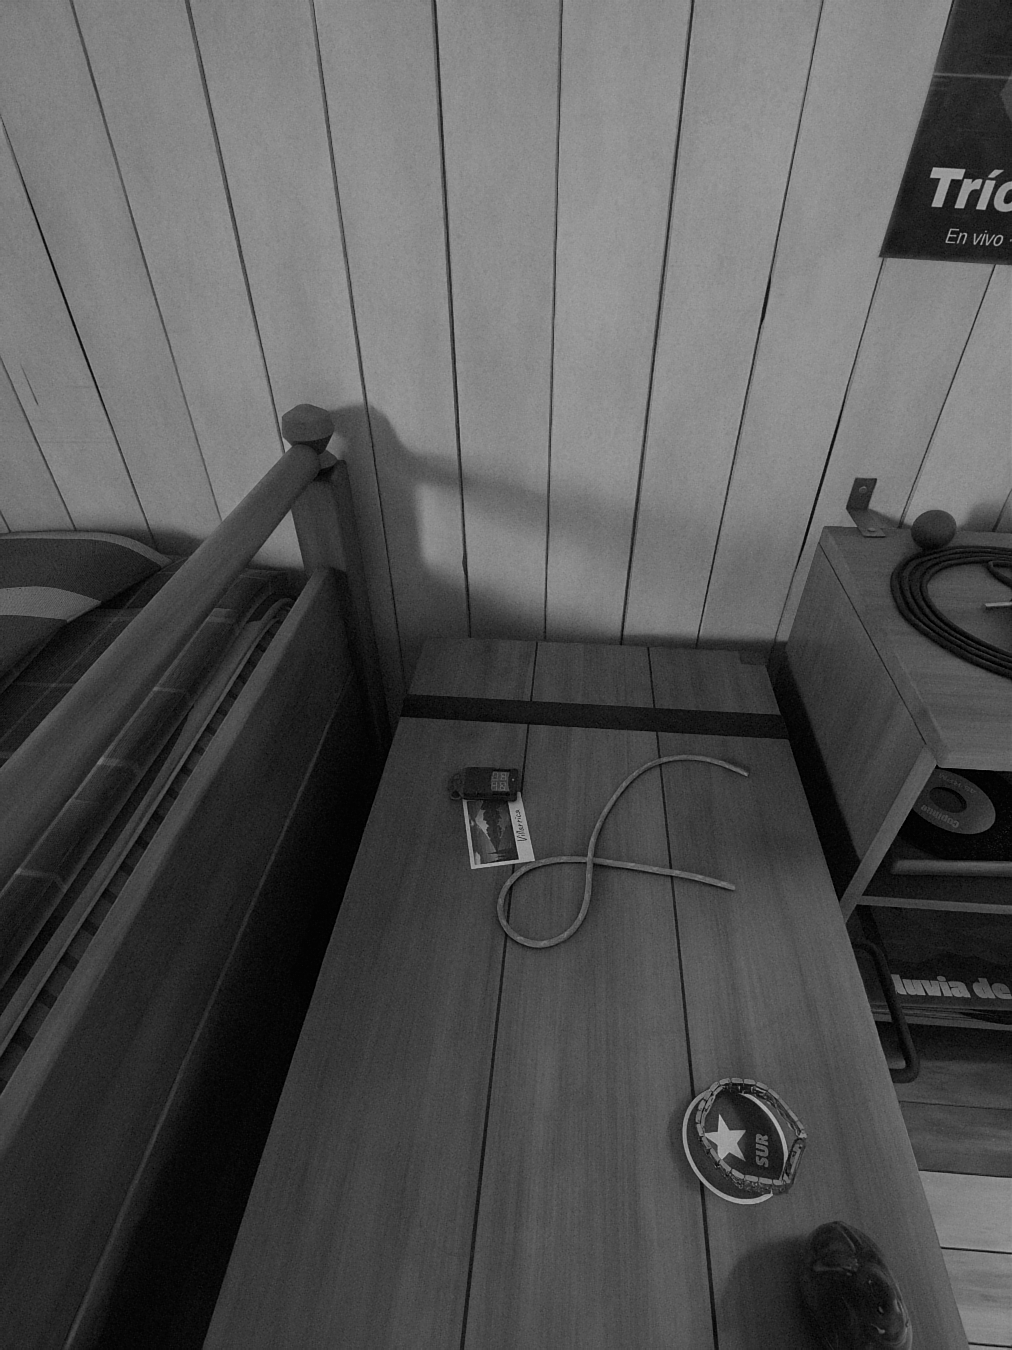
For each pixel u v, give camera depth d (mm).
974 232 624
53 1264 401
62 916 514
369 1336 380
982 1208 770
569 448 801
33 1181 384
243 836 637
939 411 730
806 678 809
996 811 743
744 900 595
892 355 700
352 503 846
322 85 609
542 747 746
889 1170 437
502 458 817
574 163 627
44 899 501
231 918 620
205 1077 577
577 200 645
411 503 868
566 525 865
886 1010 808
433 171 642
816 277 664
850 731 677
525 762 729
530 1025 516
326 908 1099
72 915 514
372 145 634
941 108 570
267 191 666
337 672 881
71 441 861
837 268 657
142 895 486
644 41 567
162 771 630
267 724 678
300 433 742
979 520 801
